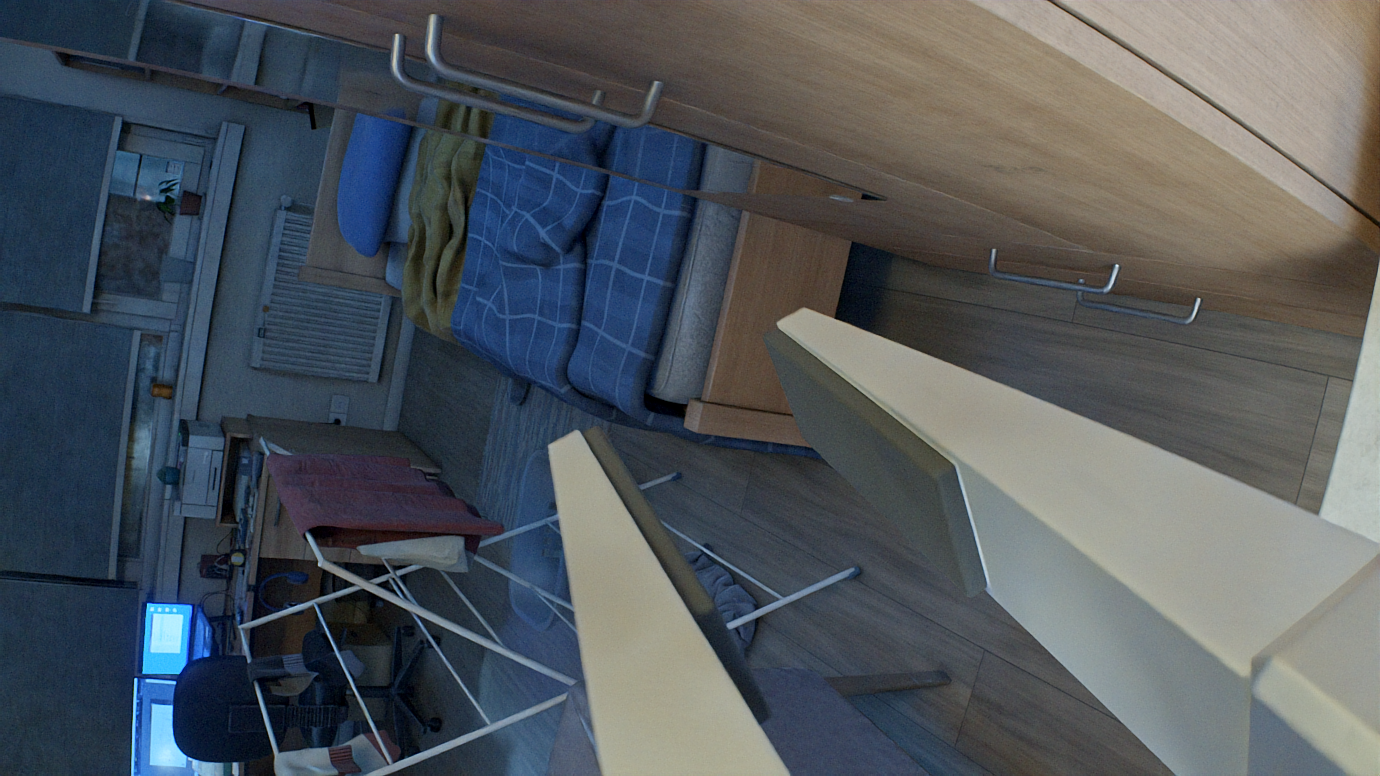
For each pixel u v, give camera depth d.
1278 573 0.050
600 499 0.084
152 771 4.064
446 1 0.533
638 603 0.071
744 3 0.434
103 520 4.082
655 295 1.580
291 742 4.644
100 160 3.747
